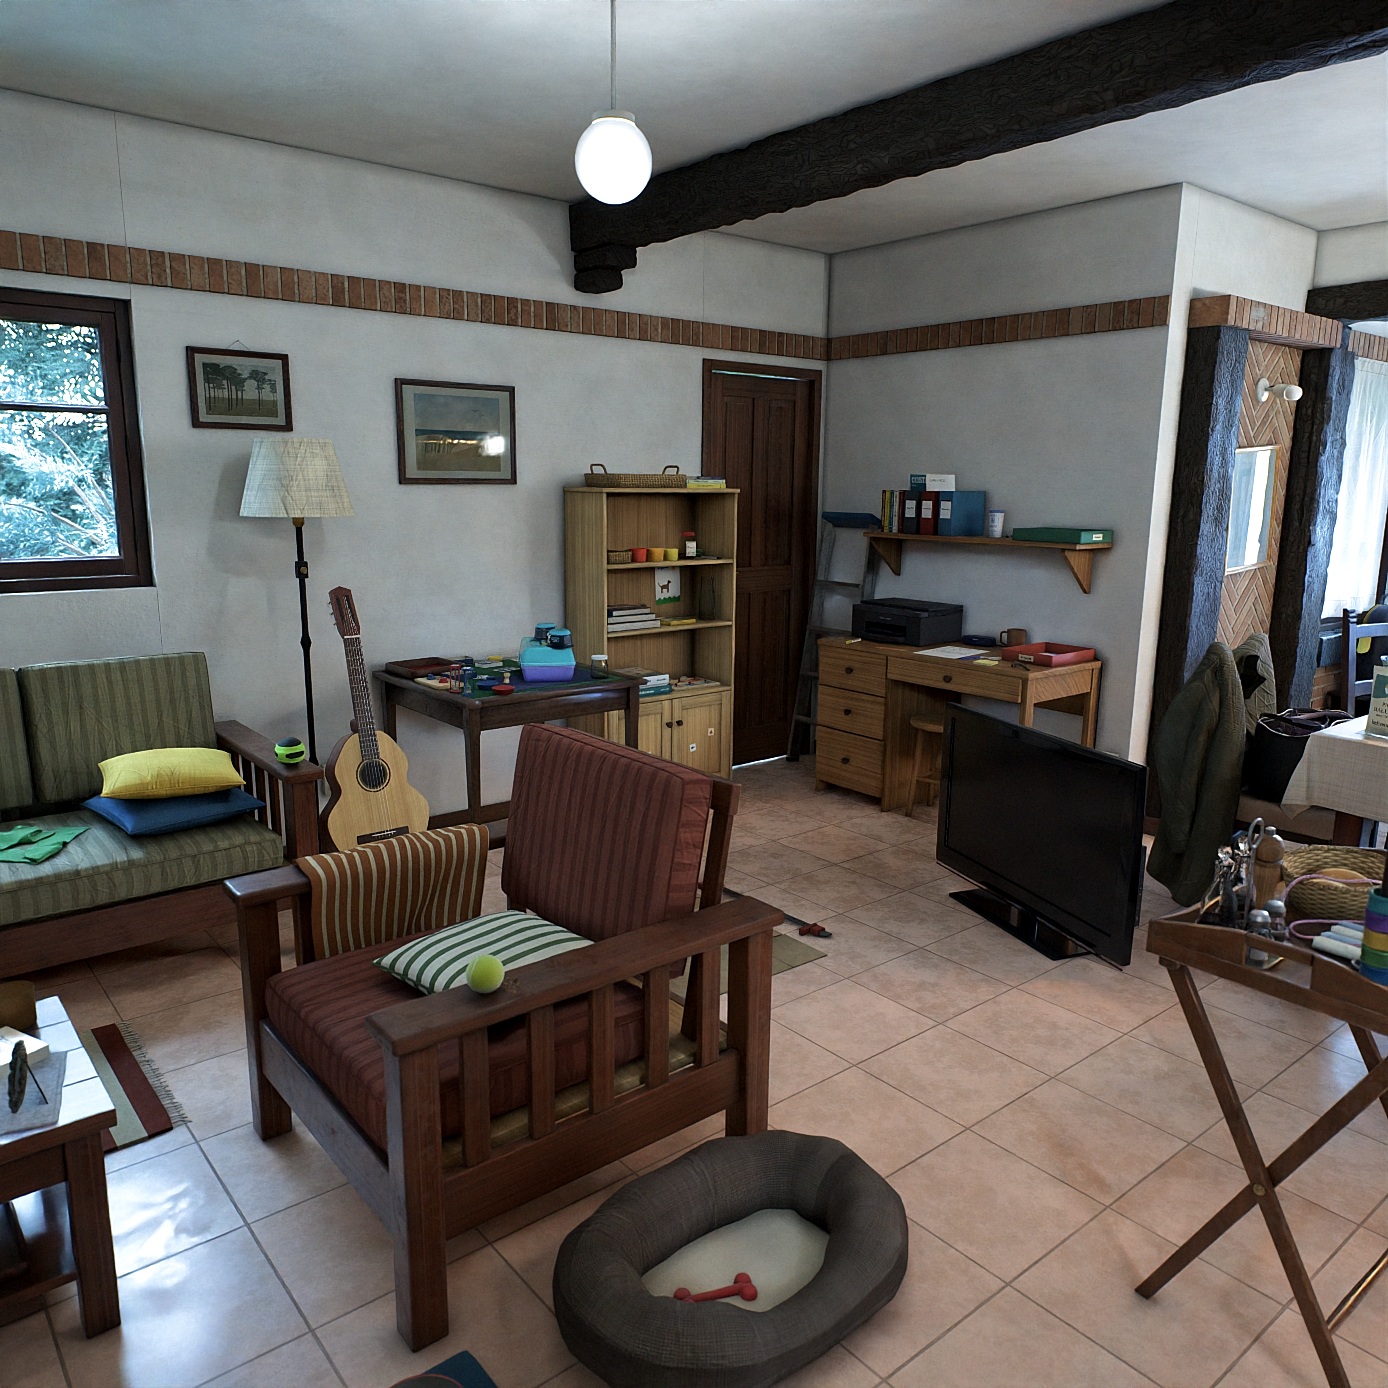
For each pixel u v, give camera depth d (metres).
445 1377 1.745
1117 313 4.358
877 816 4.889
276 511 3.596
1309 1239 2.178
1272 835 1.922
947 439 5.088
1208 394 4.279
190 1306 1.970
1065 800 3.454
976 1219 2.224
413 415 4.227
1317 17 2.338
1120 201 4.315
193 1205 2.241
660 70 3.052
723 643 5.121
